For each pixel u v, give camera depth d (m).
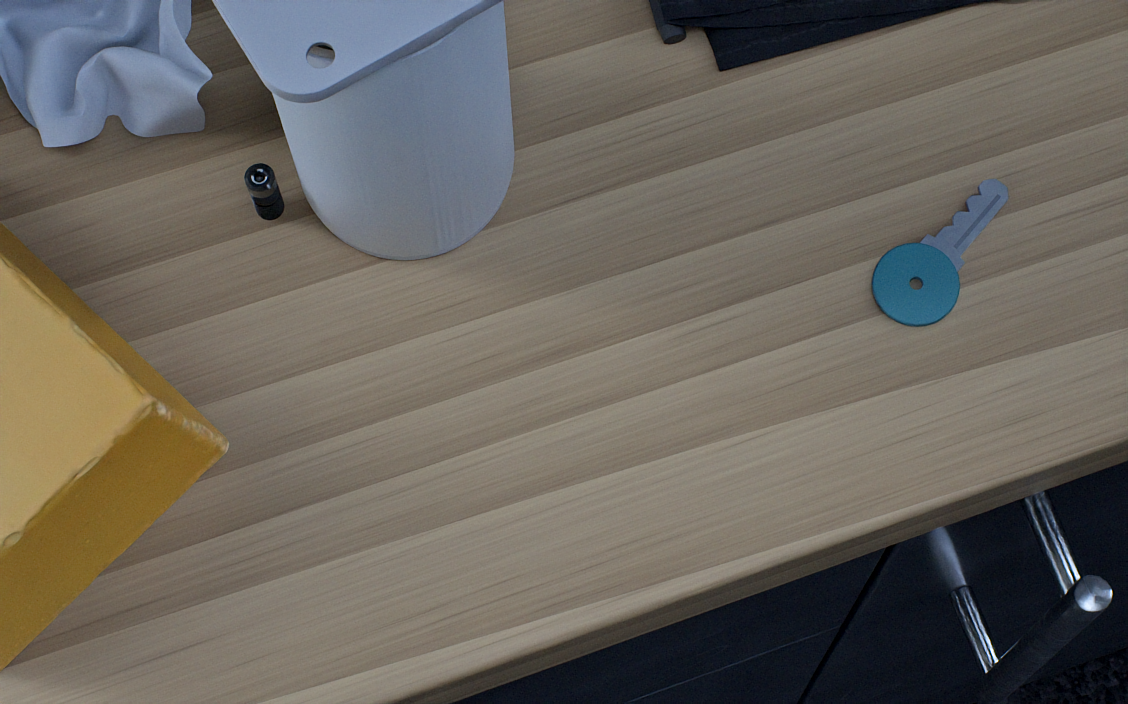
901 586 0.879
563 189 0.691
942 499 0.666
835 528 0.663
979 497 0.674
